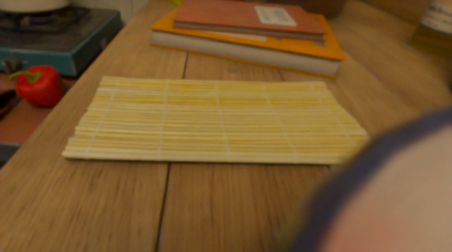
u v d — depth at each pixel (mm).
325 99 232
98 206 147
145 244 130
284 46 295
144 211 146
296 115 213
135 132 190
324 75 291
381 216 63
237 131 195
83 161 175
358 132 193
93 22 658
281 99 233
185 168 173
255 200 154
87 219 140
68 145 171
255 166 176
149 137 186
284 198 155
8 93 466
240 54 316
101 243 130
